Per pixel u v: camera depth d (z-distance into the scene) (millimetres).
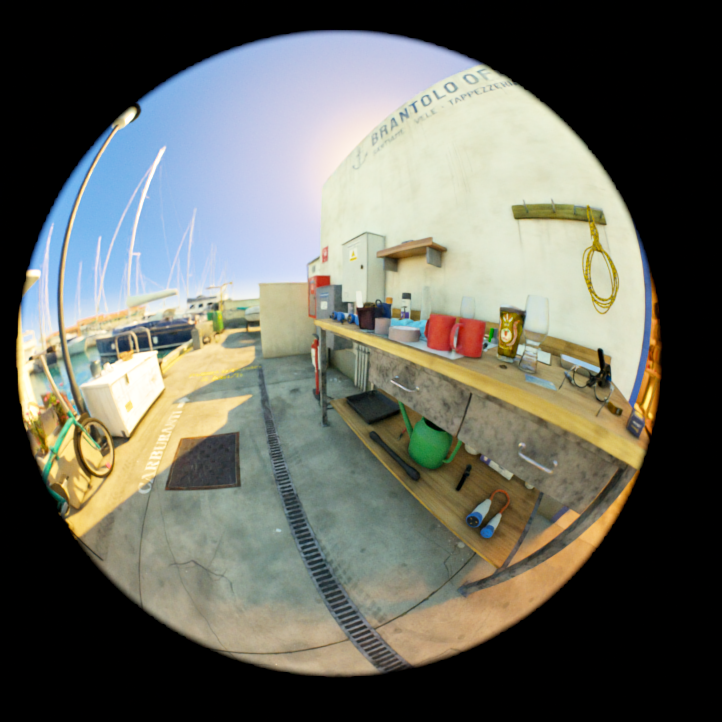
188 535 384
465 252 826
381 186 1289
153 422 1112
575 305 317
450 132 472
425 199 946
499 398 270
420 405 539
